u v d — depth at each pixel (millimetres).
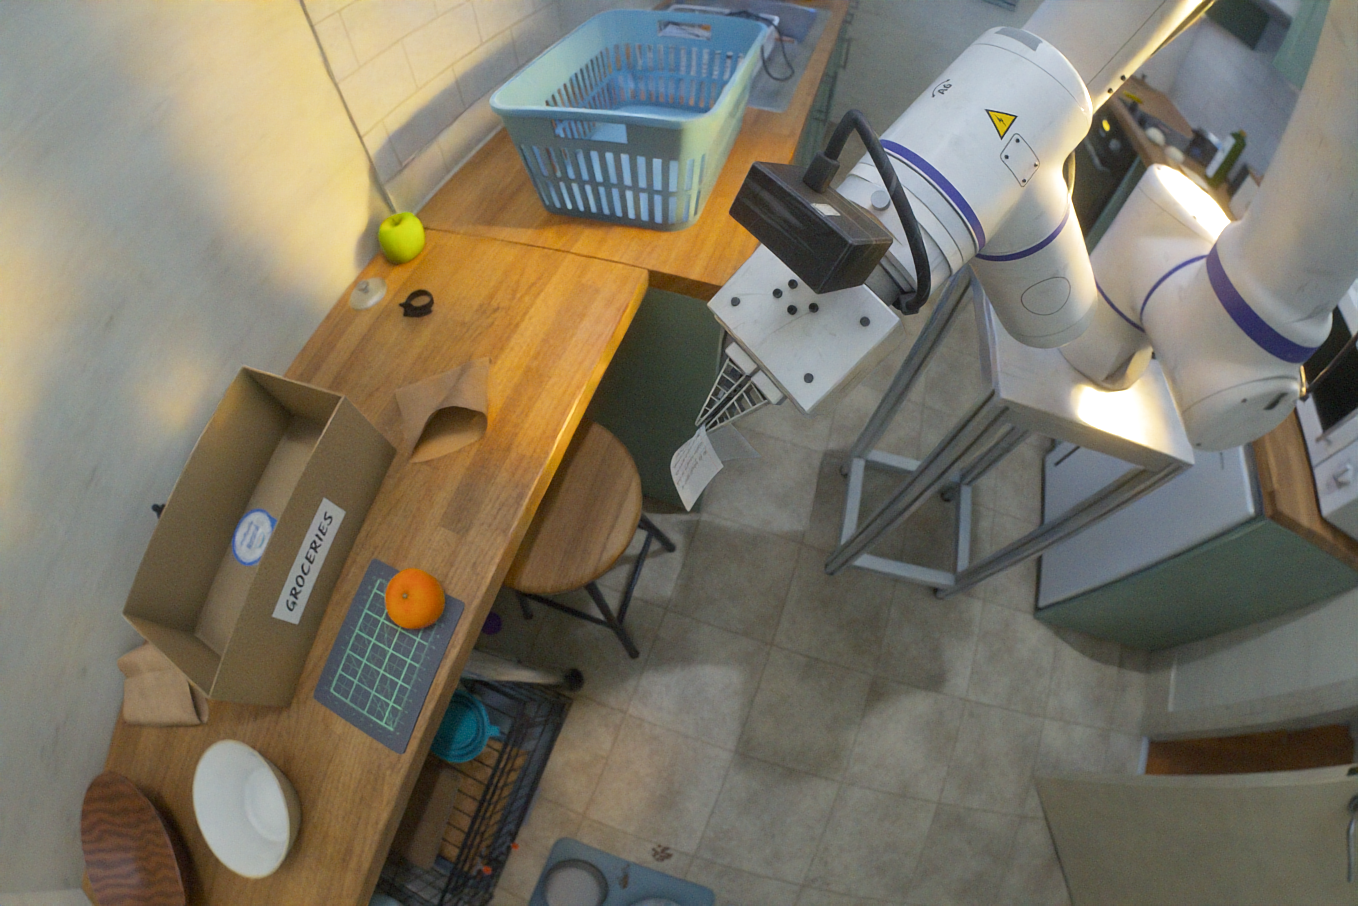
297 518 443
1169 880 525
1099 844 779
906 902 962
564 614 1384
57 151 231
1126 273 460
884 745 1178
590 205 780
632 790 1165
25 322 261
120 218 339
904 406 1640
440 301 704
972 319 1811
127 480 438
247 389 526
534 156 669
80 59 204
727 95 574
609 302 684
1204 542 688
